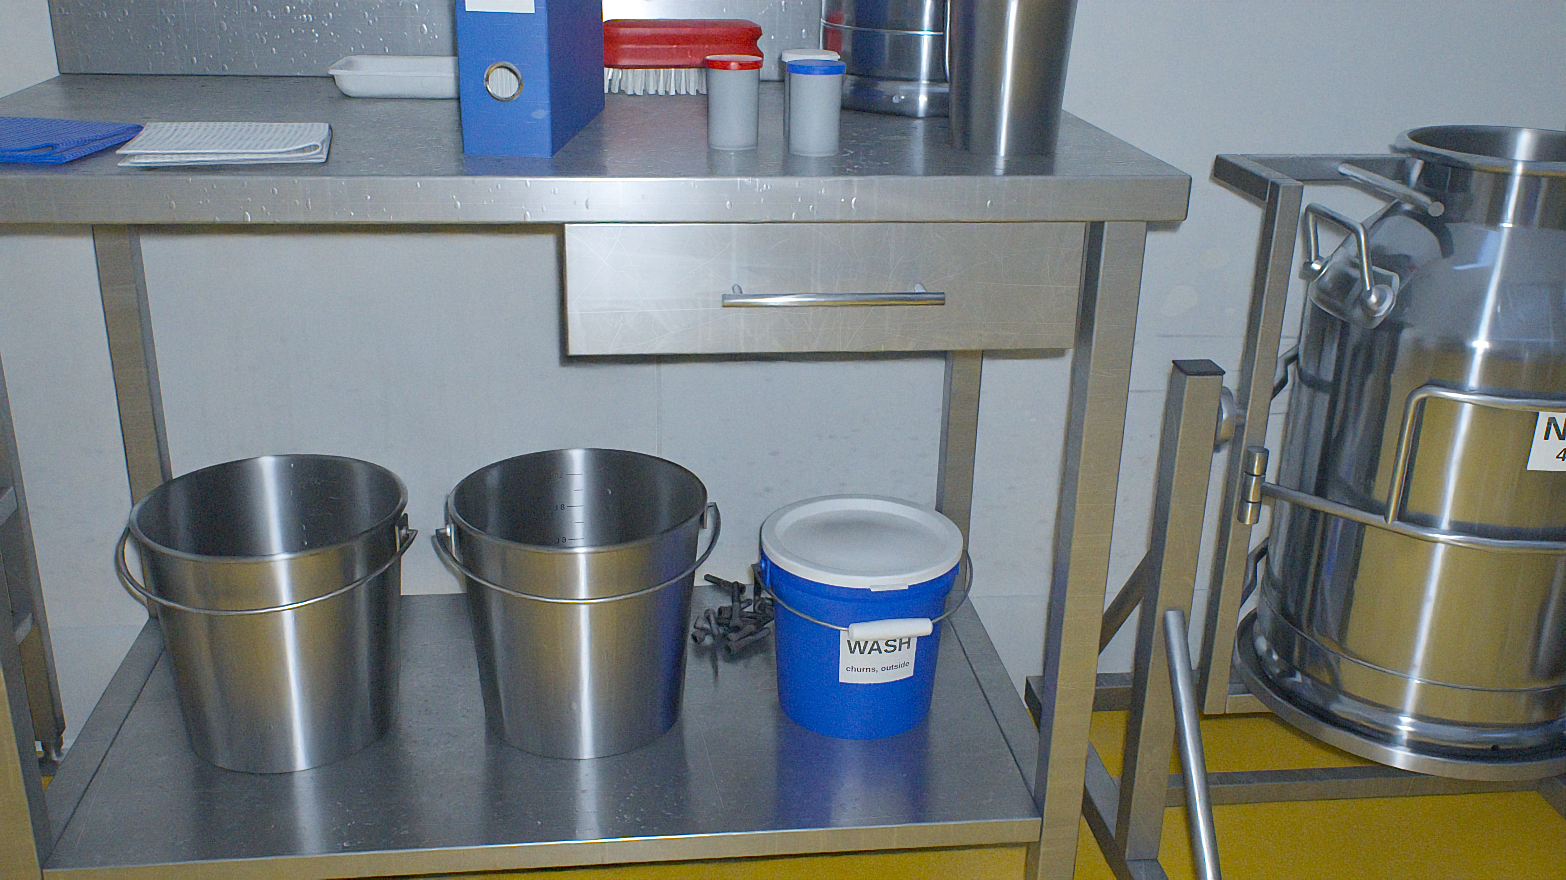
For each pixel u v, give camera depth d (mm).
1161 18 1855
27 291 1819
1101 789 1829
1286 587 1598
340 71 1534
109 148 1259
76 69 1669
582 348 1282
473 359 1913
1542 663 1473
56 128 1282
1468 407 1392
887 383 1989
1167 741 1644
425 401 1926
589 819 1489
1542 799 1981
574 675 1542
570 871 1791
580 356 1928
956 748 1625
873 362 1976
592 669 1541
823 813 1507
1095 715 2151
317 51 1690
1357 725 1542
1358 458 1476
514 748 1606
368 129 1380
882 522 1700
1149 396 2040
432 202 1192
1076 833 1521
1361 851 1865
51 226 1795
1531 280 1368
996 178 1237
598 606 1510
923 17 1479
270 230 1825
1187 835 1887
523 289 1887
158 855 1423
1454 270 1396
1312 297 1530
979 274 1298
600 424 1964
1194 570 1569
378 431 1933
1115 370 1339
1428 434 1418
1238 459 1540
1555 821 1936
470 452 1958
